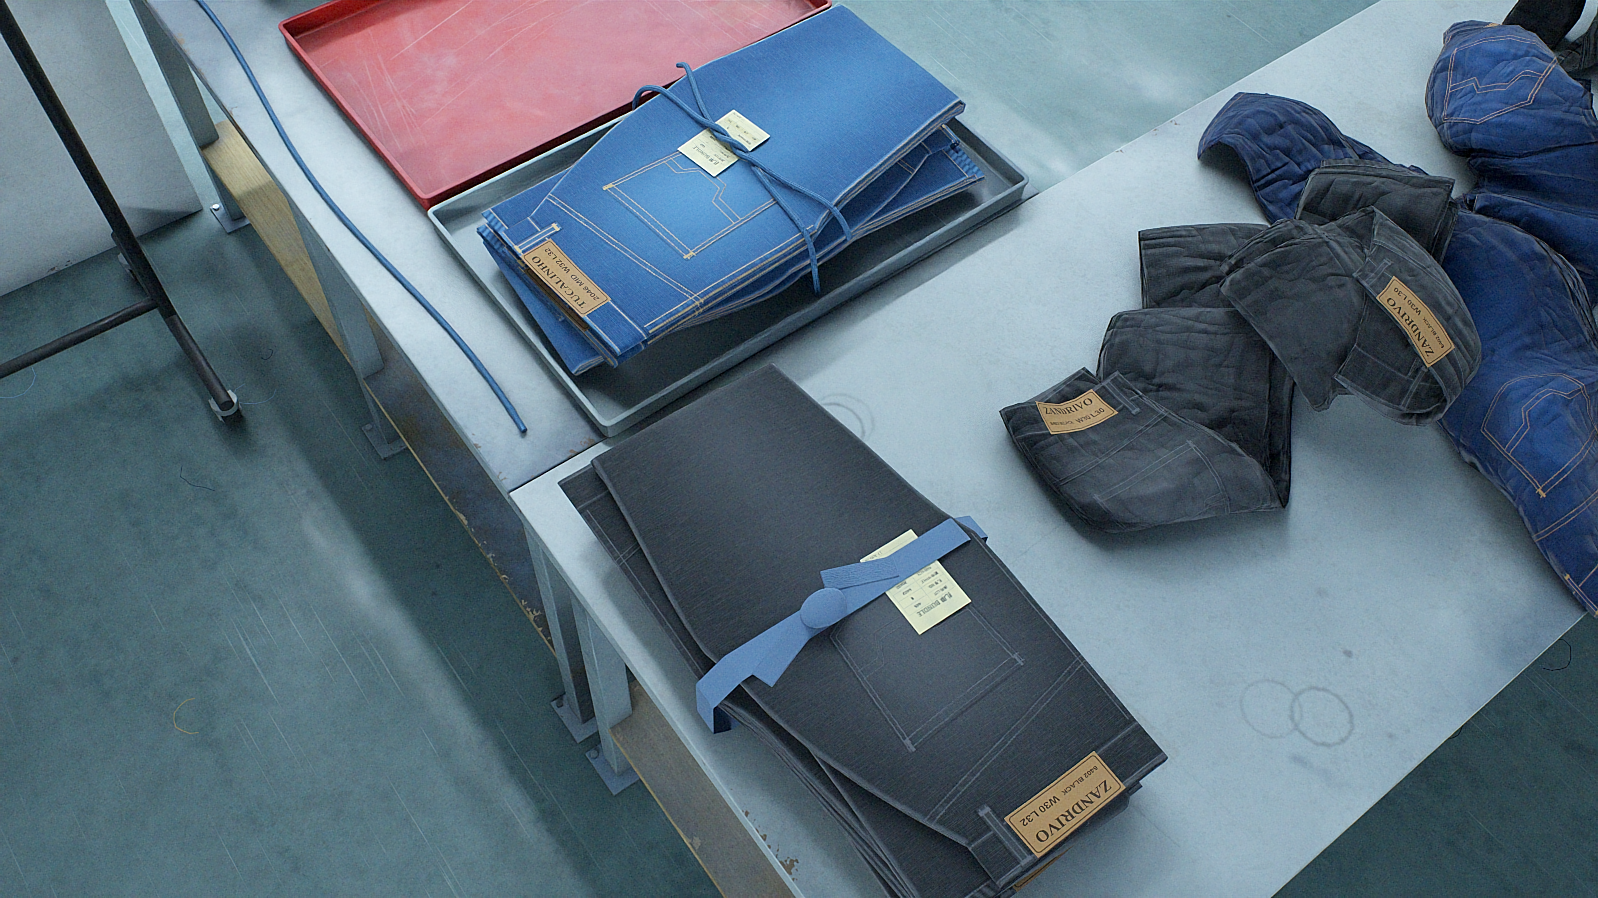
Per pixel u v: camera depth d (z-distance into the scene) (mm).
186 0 1745
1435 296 1360
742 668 1156
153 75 2742
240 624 2086
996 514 1374
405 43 1715
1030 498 1386
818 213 1459
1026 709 1150
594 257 1418
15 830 1898
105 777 1945
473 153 1614
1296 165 1636
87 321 2393
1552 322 1454
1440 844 1984
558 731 2015
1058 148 2751
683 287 1396
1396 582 1352
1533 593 1353
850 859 1173
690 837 1737
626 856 1918
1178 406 1433
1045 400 1447
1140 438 1381
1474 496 1414
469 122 1642
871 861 1136
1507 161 1571
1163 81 2878
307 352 2378
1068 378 1468
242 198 2305
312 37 1712
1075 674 1170
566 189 1471
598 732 2017
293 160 1599
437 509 2215
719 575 1210
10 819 1906
